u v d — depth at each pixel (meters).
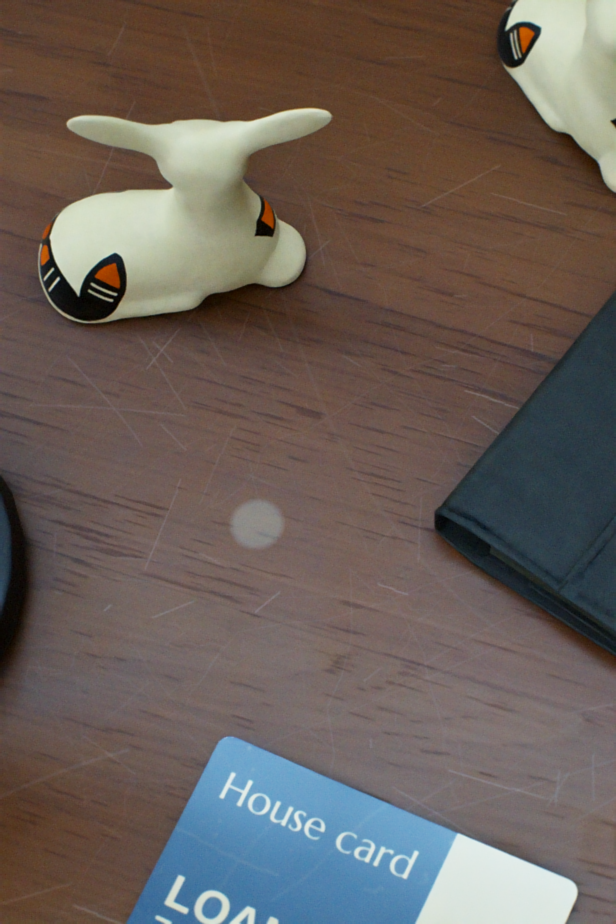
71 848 0.413
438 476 0.447
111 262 0.454
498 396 0.456
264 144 0.424
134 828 0.414
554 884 0.402
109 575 0.441
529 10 0.481
